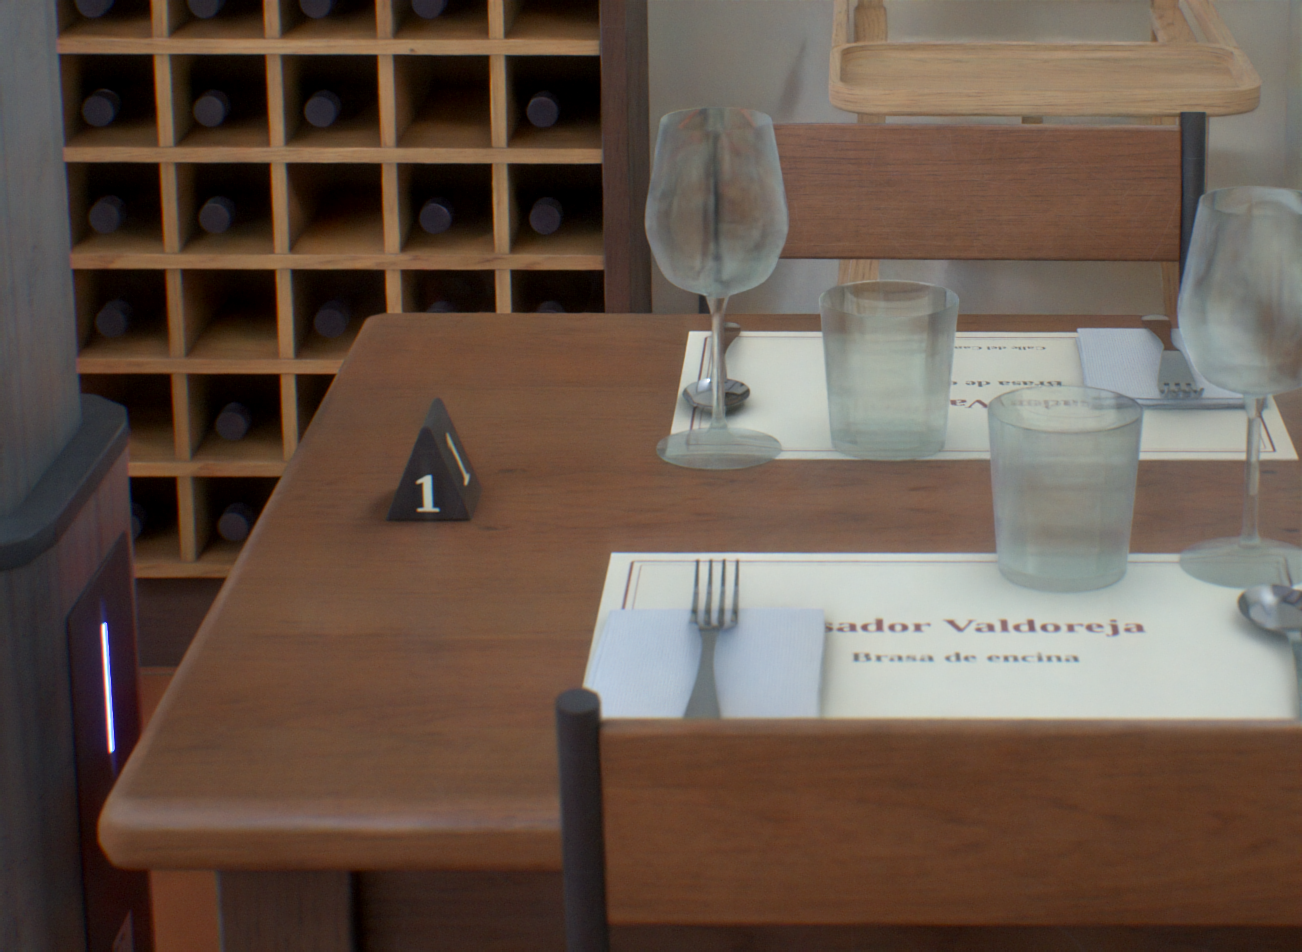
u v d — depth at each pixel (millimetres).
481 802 1397
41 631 1743
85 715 1814
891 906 1268
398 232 3335
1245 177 3664
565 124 3419
